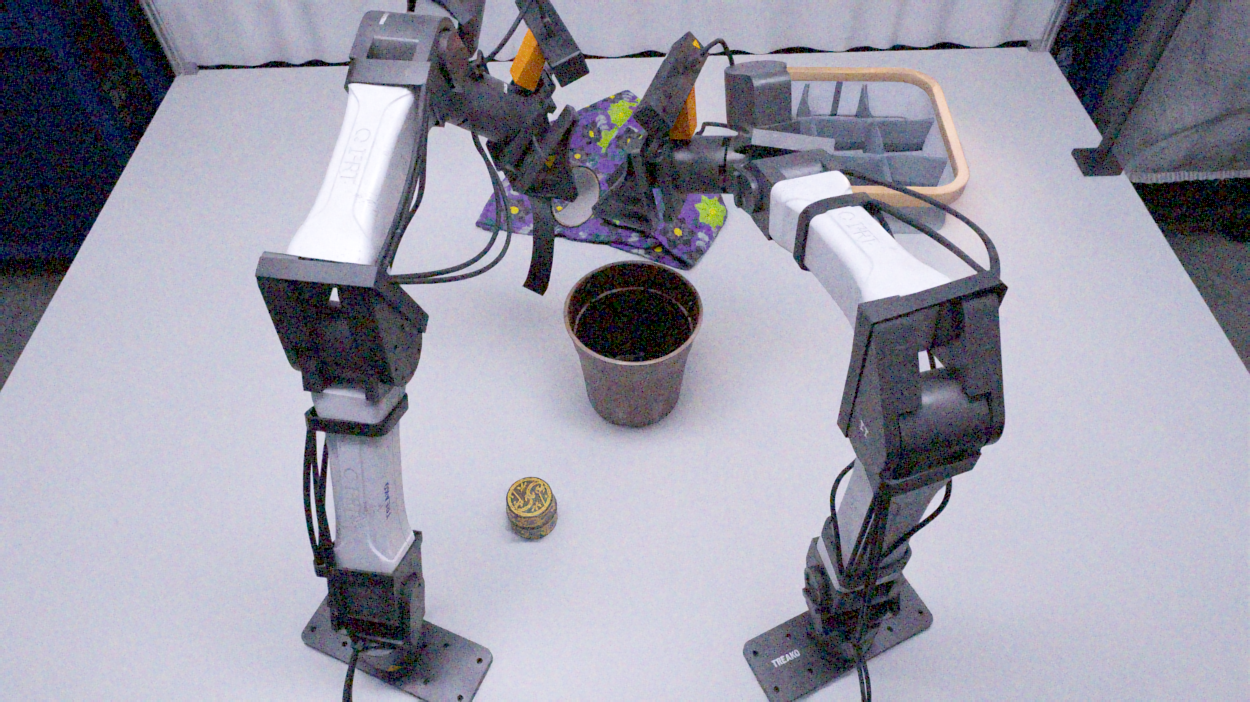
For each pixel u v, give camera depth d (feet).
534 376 3.565
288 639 2.867
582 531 3.103
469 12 2.467
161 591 2.984
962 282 1.771
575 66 2.395
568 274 3.944
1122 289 3.821
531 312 3.797
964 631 2.842
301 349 2.120
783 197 2.202
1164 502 3.136
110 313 3.839
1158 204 7.224
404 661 2.703
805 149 2.384
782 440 3.339
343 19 4.922
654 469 3.266
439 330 3.738
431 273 2.078
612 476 3.249
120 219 4.247
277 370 3.611
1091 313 3.733
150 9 4.720
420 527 3.126
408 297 2.103
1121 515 3.105
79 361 3.662
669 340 3.460
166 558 3.065
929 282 1.835
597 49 5.087
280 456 3.334
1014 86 4.838
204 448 3.365
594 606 2.921
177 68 5.035
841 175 2.244
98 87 5.744
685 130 2.550
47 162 6.247
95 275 3.997
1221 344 3.608
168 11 4.851
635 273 3.295
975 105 4.729
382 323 2.005
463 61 2.336
